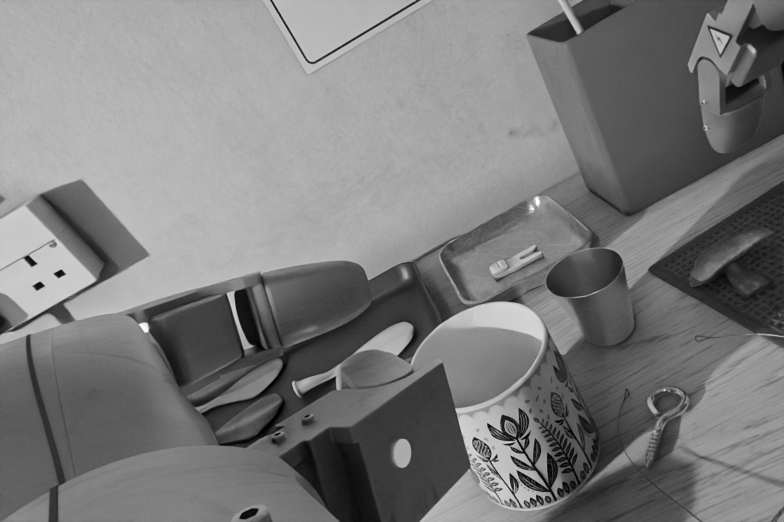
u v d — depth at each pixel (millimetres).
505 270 522
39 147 530
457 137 586
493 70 565
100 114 526
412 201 607
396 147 581
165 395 100
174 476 63
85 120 526
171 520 52
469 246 586
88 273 550
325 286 184
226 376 605
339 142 569
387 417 121
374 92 555
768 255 402
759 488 292
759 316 366
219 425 556
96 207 559
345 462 117
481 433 307
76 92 516
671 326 396
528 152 605
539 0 545
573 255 414
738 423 322
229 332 171
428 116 573
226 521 51
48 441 86
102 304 601
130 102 526
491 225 584
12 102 512
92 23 496
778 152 487
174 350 155
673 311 406
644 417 352
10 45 494
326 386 522
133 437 87
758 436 312
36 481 80
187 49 515
